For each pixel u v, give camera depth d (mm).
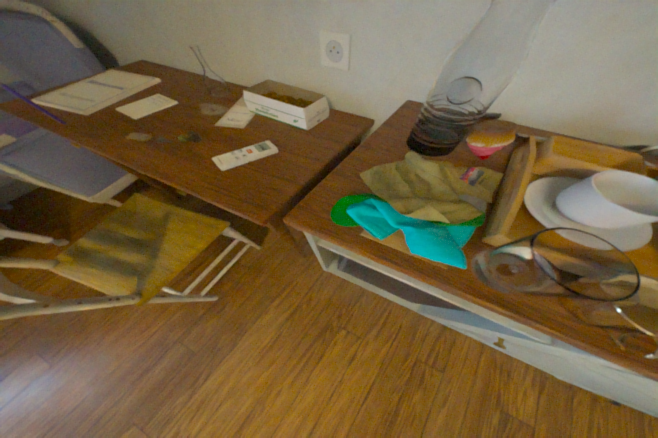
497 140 308
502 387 816
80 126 583
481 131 312
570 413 775
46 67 909
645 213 251
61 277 1043
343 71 539
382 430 745
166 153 521
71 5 763
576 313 223
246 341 895
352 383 818
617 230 275
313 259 1110
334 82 579
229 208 427
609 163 336
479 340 831
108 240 692
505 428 751
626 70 334
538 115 441
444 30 385
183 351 873
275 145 543
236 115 619
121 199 1328
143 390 801
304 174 484
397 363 856
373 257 272
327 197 326
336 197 326
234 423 751
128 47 839
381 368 846
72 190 962
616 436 742
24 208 1281
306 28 485
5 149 753
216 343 890
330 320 944
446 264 261
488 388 814
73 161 909
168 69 797
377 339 904
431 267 263
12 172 793
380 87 535
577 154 345
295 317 950
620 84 350
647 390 328
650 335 175
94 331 911
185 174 480
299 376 829
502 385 819
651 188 249
